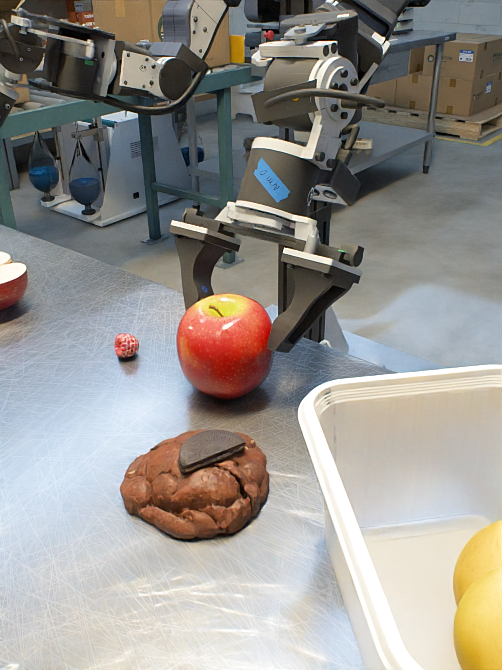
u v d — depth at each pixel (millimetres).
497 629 235
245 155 3258
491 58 4763
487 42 4604
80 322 625
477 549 305
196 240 533
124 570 370
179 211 3400
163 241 3043
